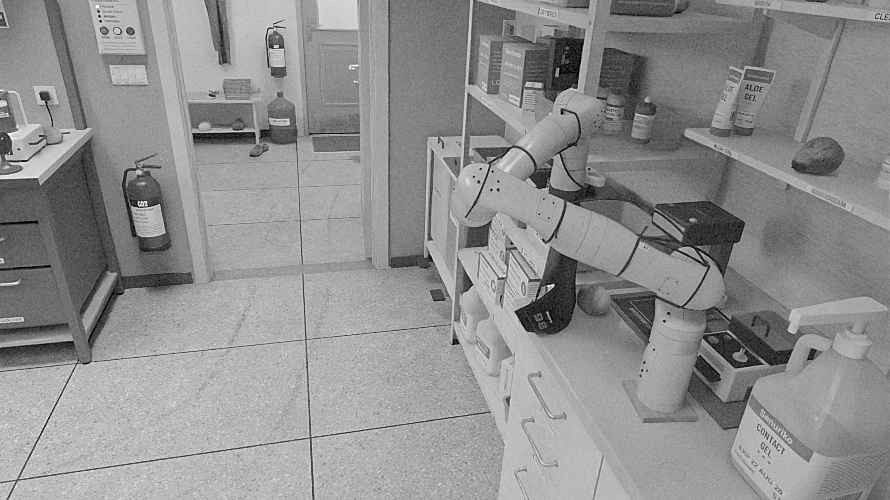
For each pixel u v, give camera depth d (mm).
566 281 1396
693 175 1723
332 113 5901
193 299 3076
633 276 1010
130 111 2762
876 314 830
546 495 1453
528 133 1096
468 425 2338
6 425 2222
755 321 1214
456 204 1018
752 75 1318
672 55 1780
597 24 1284
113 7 2516
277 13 5349
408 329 2922
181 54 5307
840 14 978
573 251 1004
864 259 1210
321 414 2355
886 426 853
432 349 2782
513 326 2072
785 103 1380
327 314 3009
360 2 2919
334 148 5560
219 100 5234
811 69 1304
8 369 2510
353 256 3600
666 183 1853
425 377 2594
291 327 2890
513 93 1960
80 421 2259
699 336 1061
